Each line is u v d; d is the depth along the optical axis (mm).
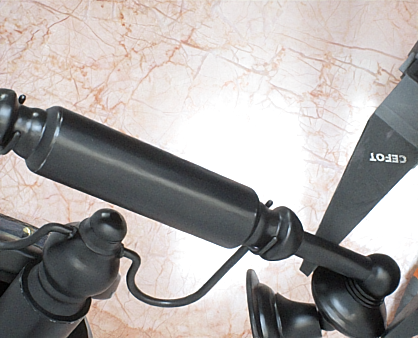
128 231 828
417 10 873
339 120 851
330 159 844
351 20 870
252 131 848
